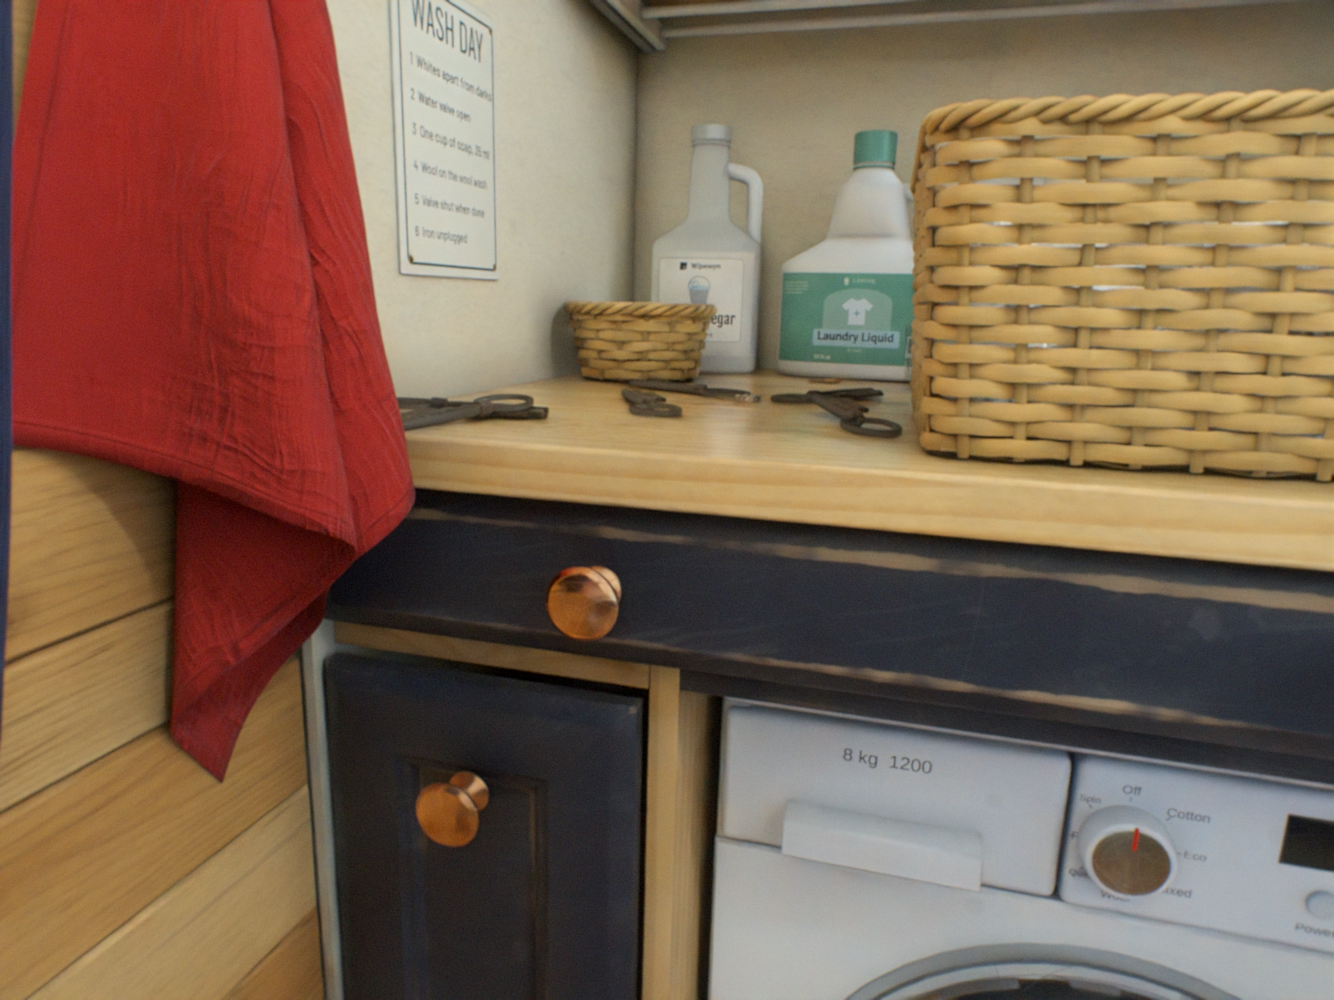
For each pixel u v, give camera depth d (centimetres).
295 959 57.7
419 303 63.7
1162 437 42.5
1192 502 38.7
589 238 94.5
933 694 45.2
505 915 56.6
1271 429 41.0
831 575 45.1
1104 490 39.6
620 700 51.4
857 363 92.6
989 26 93.5
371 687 54.8
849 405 60.2
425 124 62.0
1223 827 51.1
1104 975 53.7
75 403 38.2
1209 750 43.9
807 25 93.8
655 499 45.6
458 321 69.3
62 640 39.8
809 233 102.9
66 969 41.5
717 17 100.8
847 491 42.8
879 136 90.0
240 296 37.9
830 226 94.0
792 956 61.3
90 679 41.1
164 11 36.7
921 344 48.2
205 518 43.2
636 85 104.8
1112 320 41.4
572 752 51.6
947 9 94.3
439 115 63.6
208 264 37.9
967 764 54.5
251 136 37.2
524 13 75.6
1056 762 53.1
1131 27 90.1
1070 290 41.8
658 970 55.8
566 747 51.6
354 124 54.9
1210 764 44.0
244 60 36.9
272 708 53.4
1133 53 90.5
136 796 44.2
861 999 61.4
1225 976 53.3
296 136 40.0
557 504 49.1
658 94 104.4
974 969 56.2
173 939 47.4
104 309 38.3
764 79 100.8
